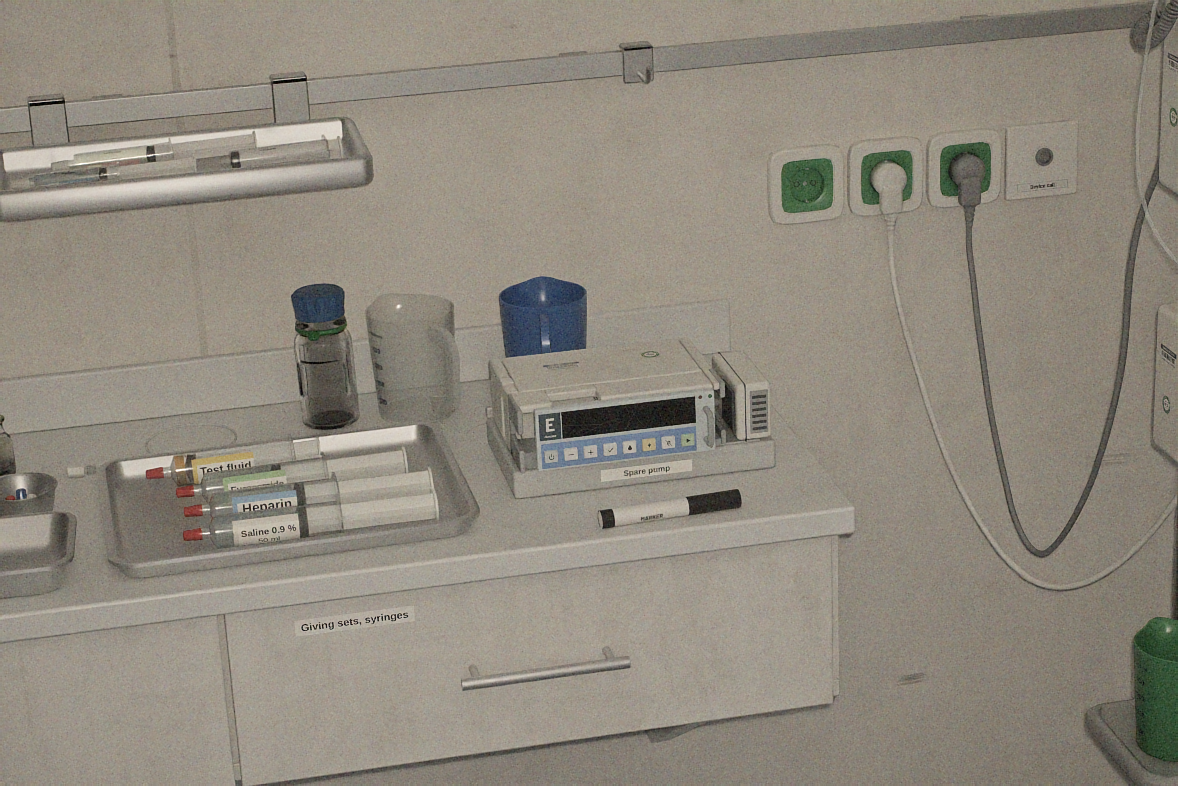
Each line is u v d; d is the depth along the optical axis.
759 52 2.601
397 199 2.616
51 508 2.397
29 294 2.569
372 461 2.416
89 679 2.253
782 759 2.949
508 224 2.651
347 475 2.403
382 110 2.580
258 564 2.269
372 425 2.582
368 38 2.551
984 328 2.810
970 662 2.958
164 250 2.582
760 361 2.767
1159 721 2.485
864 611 2.904
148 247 2.578
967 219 2.730
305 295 2.537
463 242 2.647
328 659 2.296
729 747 2.929
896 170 2.692
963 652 2.951
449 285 2.660
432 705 2.335
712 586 2.353
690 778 2.932
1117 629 2.985
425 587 2.268
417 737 2.343
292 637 2.281
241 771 2.317
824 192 2.701
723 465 2.413
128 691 2.265
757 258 2.724
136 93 2.521
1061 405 2.865
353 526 2.313
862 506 2.856
